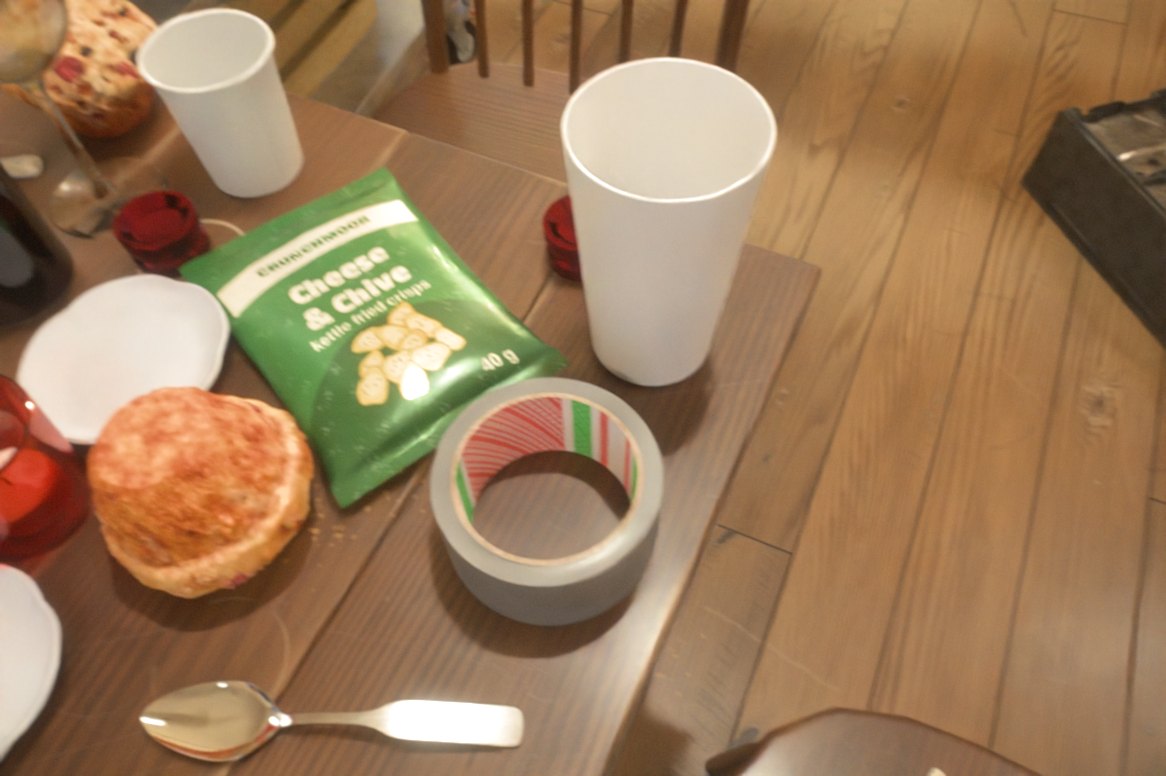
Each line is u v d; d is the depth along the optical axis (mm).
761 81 1710
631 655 378
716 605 1135
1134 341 1349
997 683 1074
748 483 1230
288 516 378
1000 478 1226
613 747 358
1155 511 1194
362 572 403
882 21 1804
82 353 466
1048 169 1469
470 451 389
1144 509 1196
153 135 571
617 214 341
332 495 424
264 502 372
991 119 1633
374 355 441
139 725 368
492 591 364
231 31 508
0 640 382
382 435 422
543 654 379
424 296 464
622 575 365
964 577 1148
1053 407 1288
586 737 360
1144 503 1201
